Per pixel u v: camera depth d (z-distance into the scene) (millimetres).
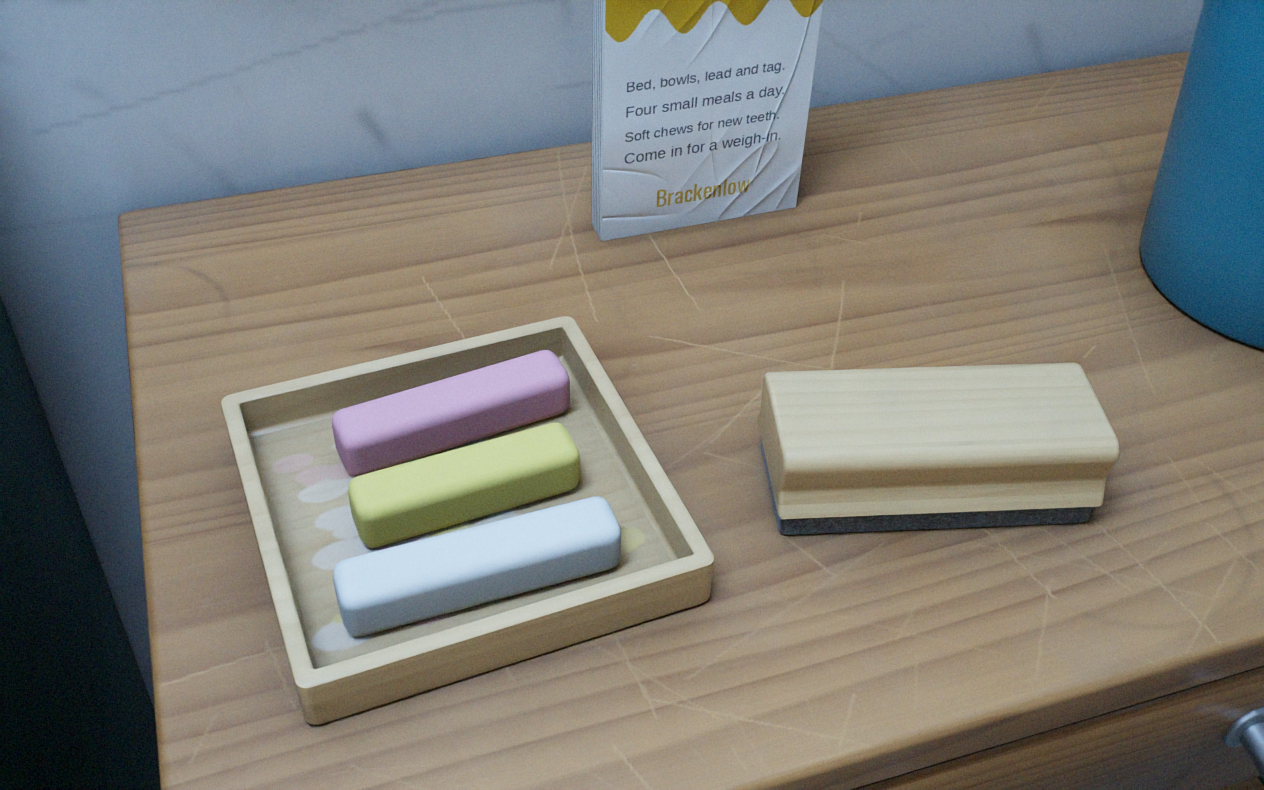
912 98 712
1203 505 492
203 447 498
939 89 720
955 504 468
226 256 587
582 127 677
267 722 409
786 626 444
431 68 628
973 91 720
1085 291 588
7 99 572
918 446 453
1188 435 520
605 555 443
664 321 563
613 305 570
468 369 520
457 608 434
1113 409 530
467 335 552
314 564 451
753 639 439
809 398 469
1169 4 752
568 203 627
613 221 599
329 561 452
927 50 717
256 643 432
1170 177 565
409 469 456
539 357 503
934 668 433
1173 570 467
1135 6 745
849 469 452
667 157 586
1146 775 493
